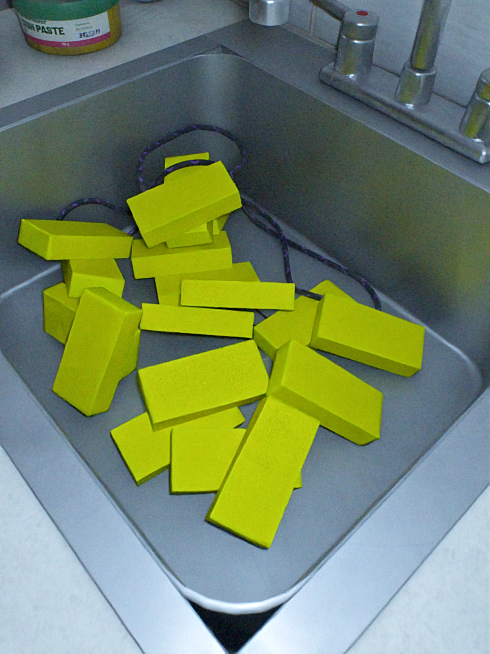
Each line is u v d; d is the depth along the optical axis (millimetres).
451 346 556
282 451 418
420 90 487
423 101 495
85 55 586
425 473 290
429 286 543
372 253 581
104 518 271
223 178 543
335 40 603
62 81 549
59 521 269
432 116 486
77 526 268
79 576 256
